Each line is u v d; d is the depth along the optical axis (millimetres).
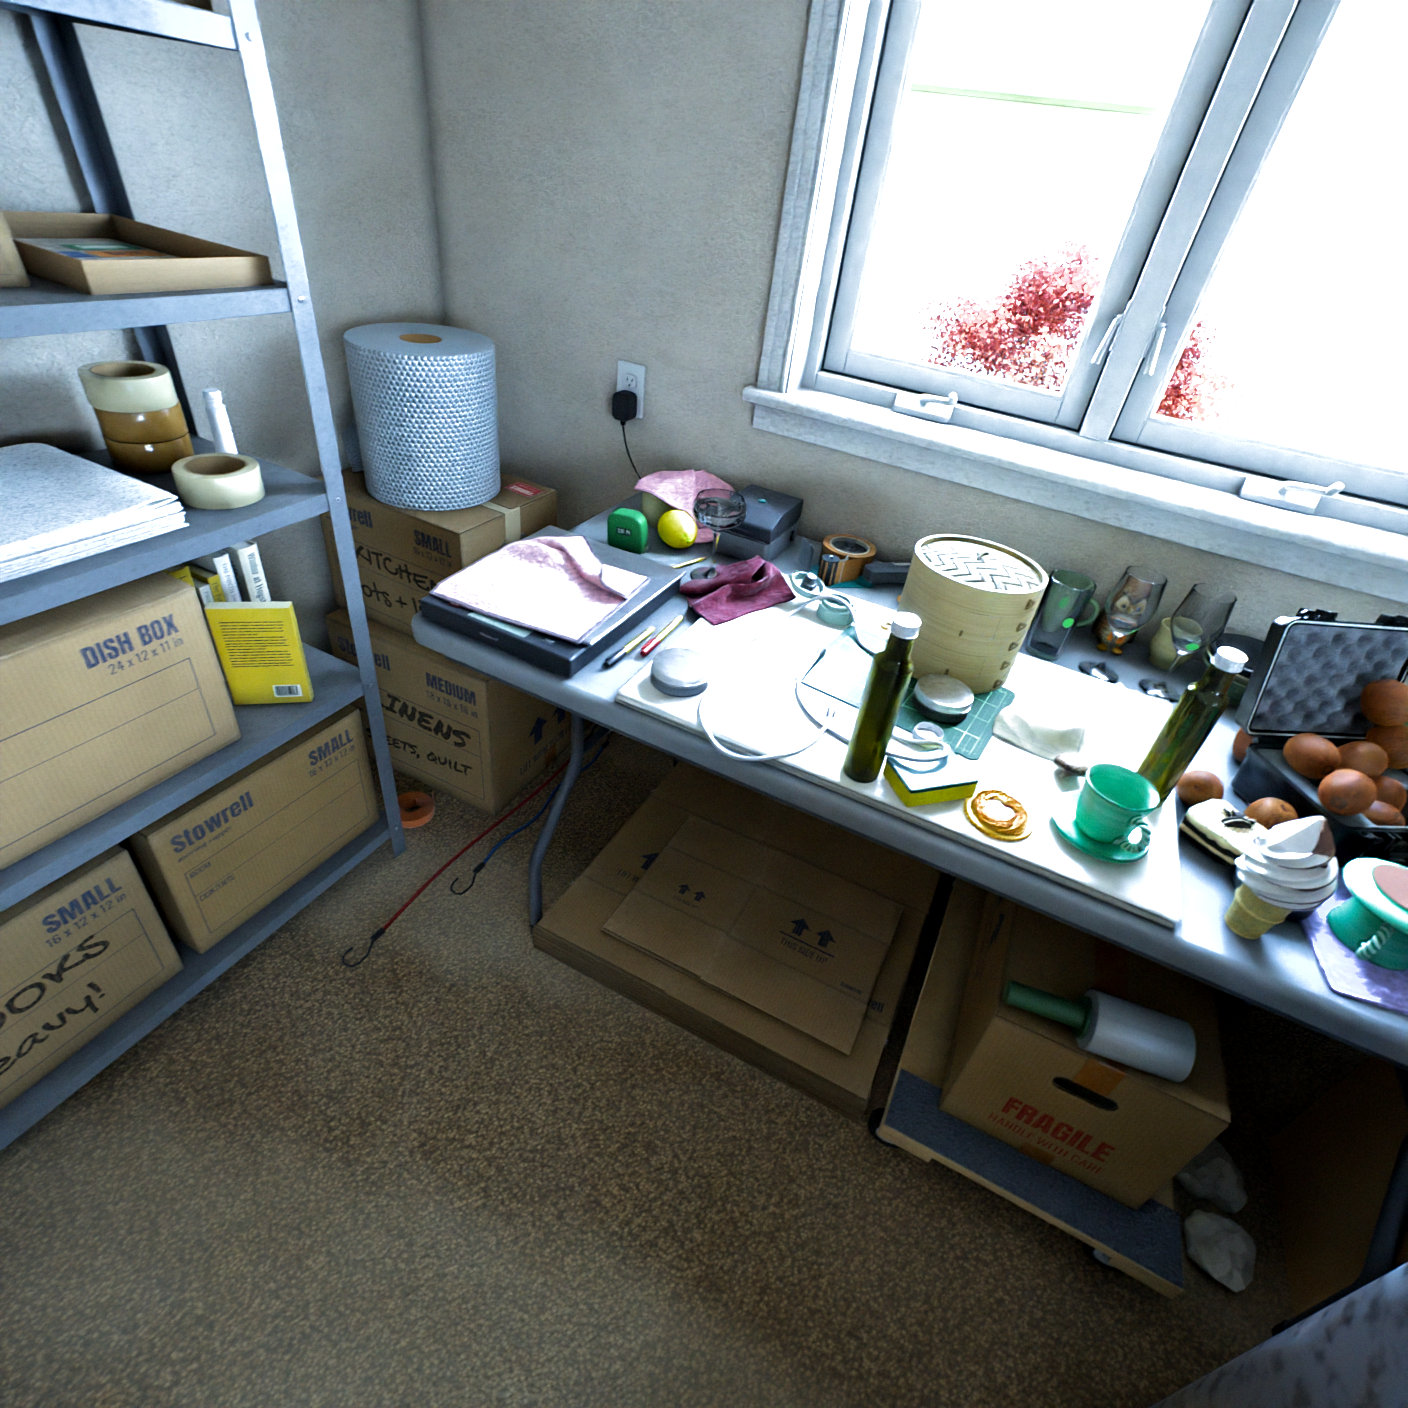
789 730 1063
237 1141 1227
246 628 1264
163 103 1186
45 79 1064
